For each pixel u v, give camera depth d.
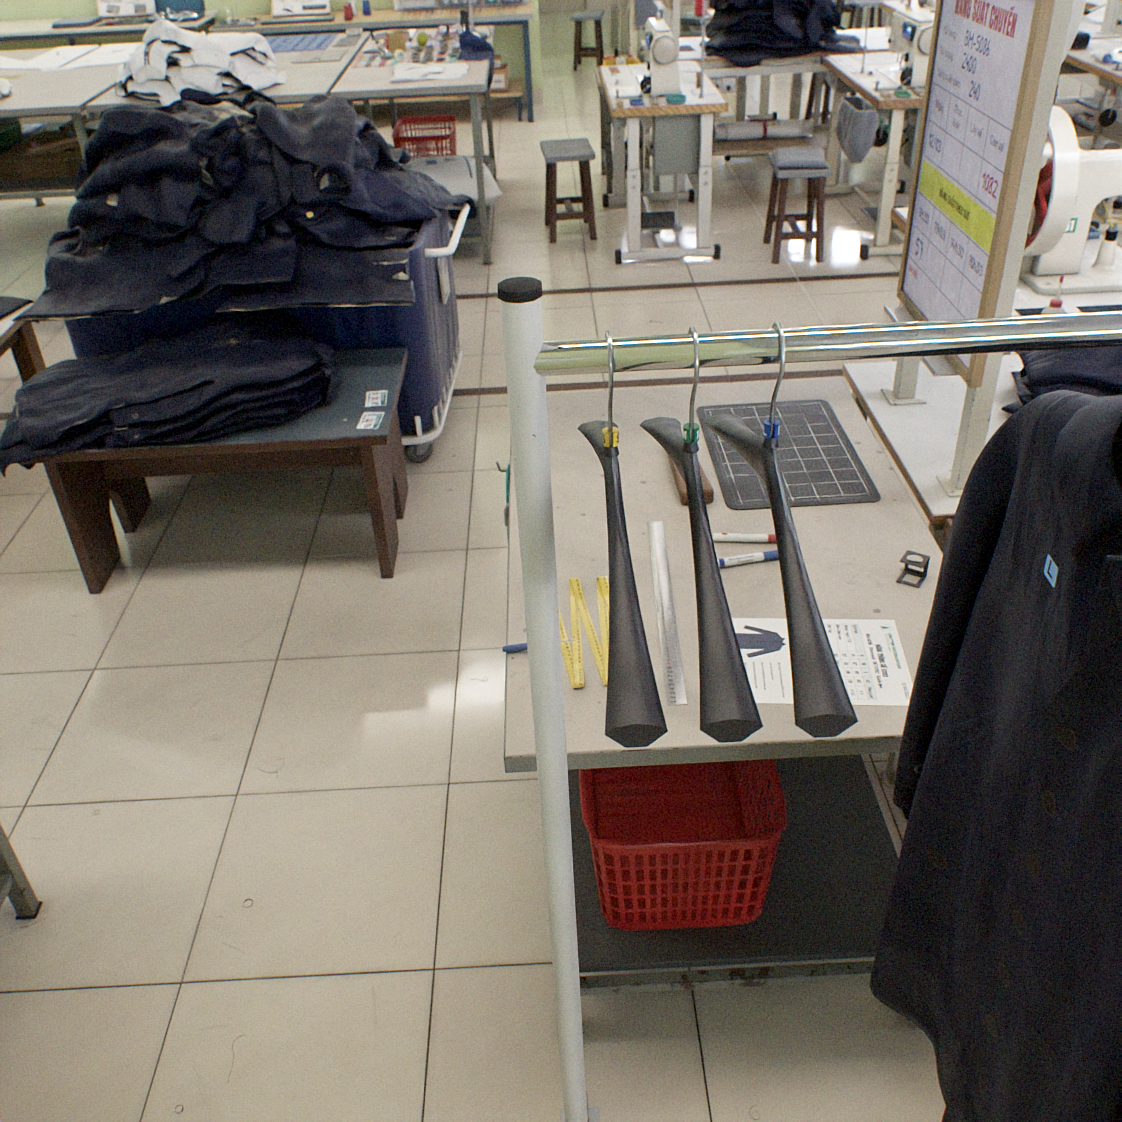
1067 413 0.971
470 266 5.556
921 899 1.378
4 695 2.879
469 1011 2.049
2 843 2.162
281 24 7.824
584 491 2.158
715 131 6.530
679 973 1.938
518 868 2.326
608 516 0.781
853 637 1.740
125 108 3.352
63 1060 2.002
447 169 5.754
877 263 5.335
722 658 0.702
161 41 4.938
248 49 4.977
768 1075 1.920
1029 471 1.038
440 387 3.704
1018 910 1.127
